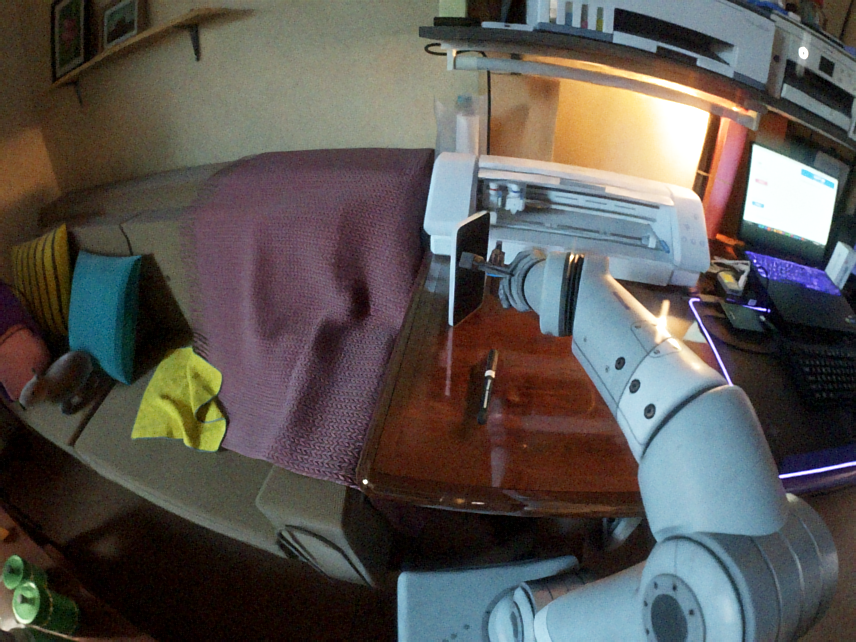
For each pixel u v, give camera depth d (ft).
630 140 2.828
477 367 1.681
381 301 2.546
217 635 2.306
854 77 1.030
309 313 2.605
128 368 2.788
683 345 0.628
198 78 2.914
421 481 1.264
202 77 2.908
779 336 1.663
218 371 2.772
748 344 1.718
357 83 2.910
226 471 2.268
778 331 1.796
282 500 1.617
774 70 1.299
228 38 2.639
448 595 1.559
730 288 1.965
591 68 2.506
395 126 3.143
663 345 0.626
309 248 2.493
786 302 1.812
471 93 2.853
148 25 2.461
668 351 0.607
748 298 1.974
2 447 3.017
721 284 2.067
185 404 2.653
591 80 1.805
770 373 1.533
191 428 2.450
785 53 1.196
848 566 1.970
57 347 3.135
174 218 2.680
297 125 3.222
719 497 0.385
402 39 2.608
